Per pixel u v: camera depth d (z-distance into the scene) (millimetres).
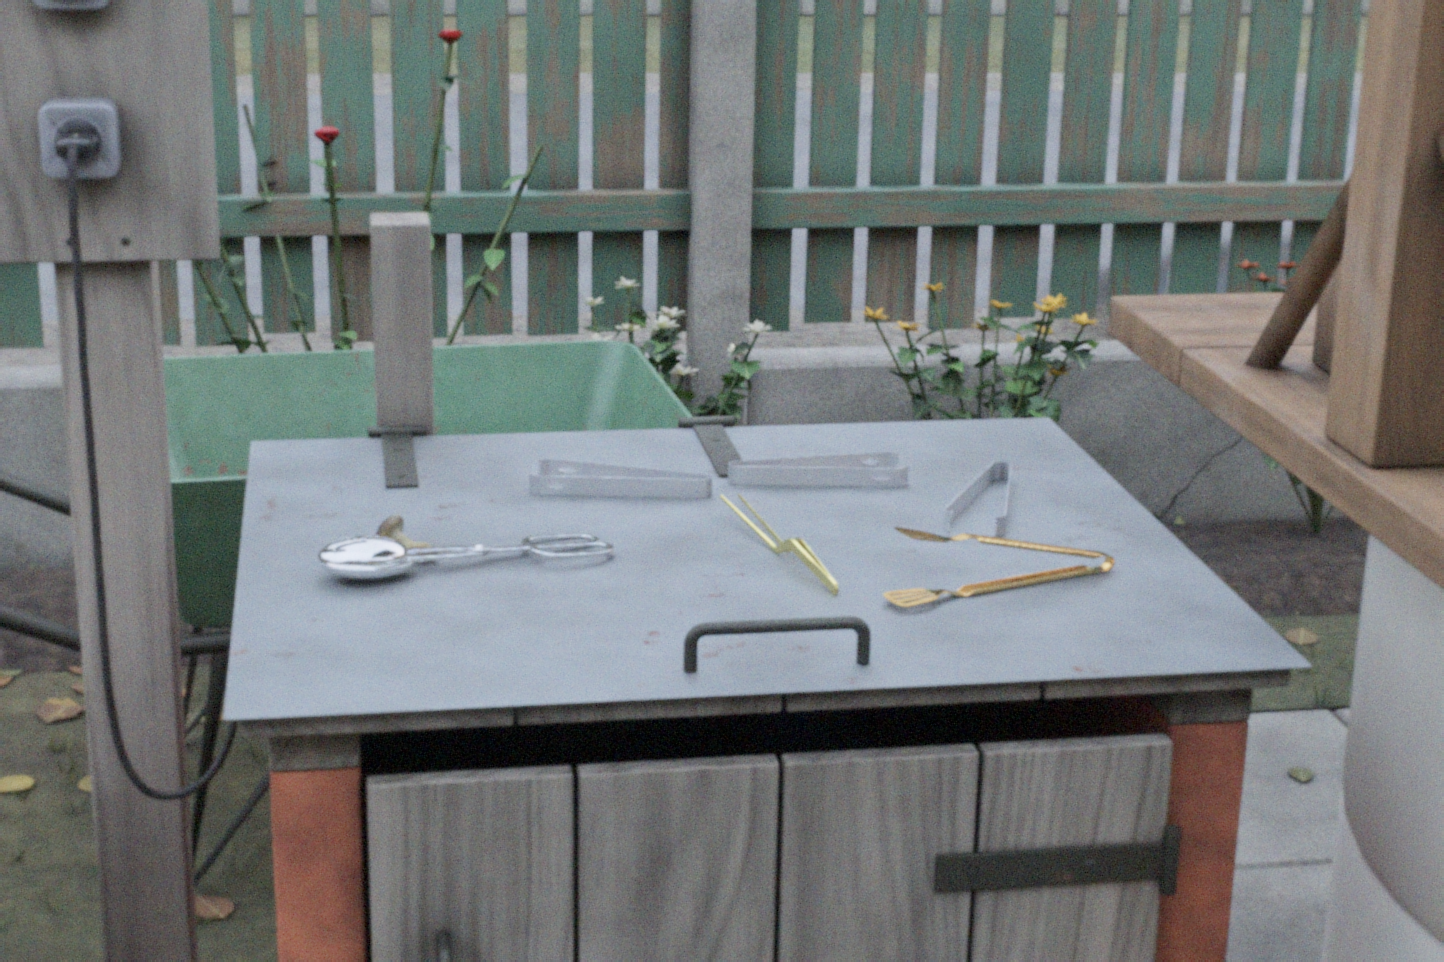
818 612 1942
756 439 2420
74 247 2012
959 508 2197
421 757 2247
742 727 2491
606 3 3970
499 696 1760
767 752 2135
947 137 4143
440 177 4016
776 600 1967
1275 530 4197
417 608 1934
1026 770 1856
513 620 1912
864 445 2406
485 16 3943
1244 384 2230
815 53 4056
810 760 1824
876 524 2164
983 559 2076
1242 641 1897
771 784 1822
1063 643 1885
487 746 2209
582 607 1943
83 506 2235
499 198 4002
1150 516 2201
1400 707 2145
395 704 1742
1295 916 2949
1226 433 4348
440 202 3987
